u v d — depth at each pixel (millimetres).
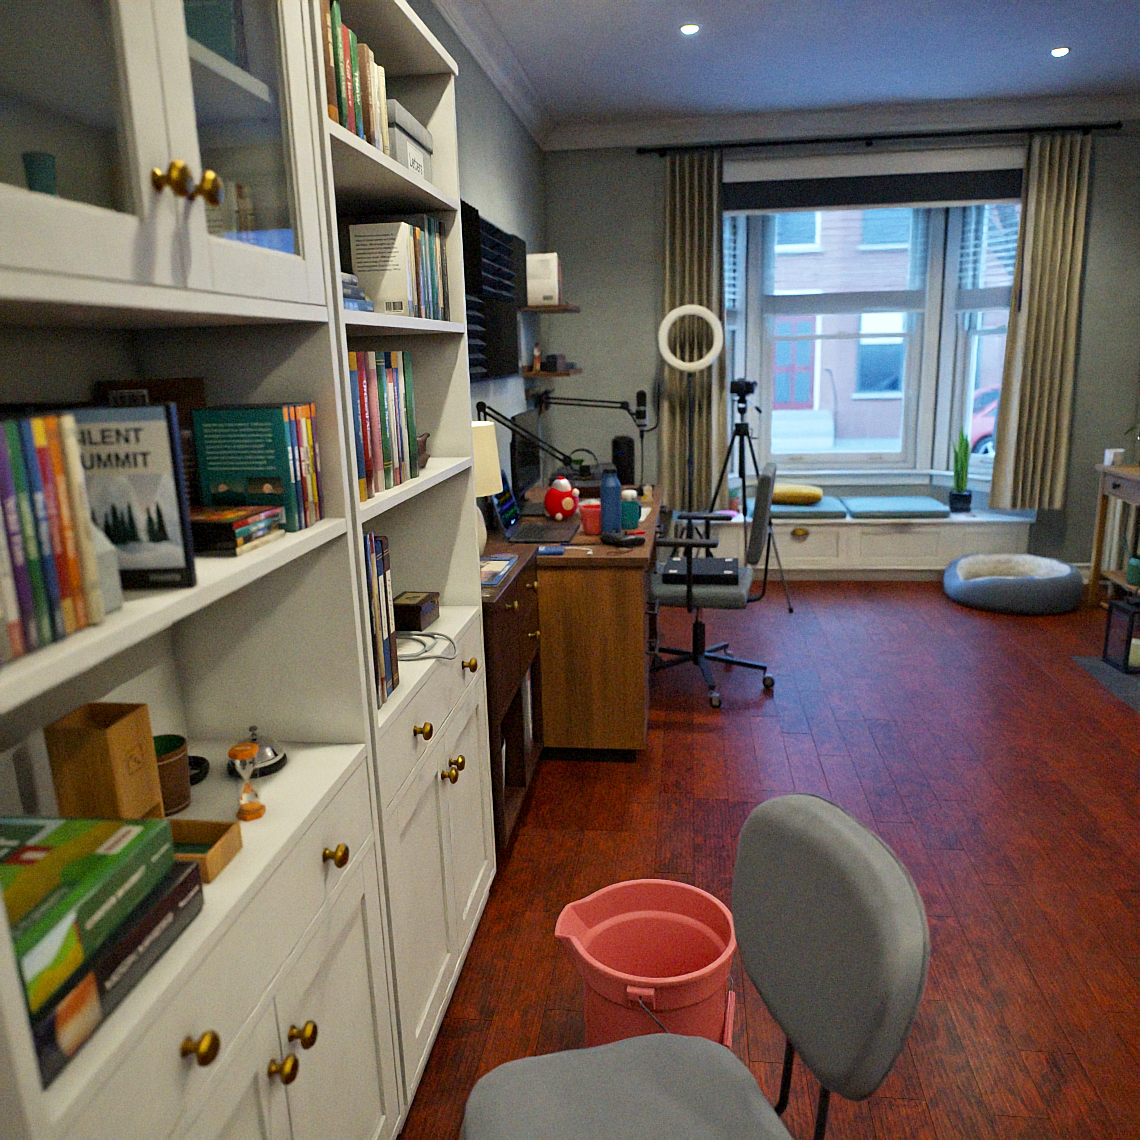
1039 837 2552
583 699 3044
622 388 5304
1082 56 3932
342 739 1405
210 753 1381
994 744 3154
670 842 2588
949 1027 1850
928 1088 1698
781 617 4721
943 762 3030
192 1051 892
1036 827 2605
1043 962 2035
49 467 747
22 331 1079
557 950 2131
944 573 5350
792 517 5364
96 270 762
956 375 5520
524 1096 1115
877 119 4763
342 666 1375
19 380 1074
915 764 3022
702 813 2745
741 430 4796
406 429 1690
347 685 1382
